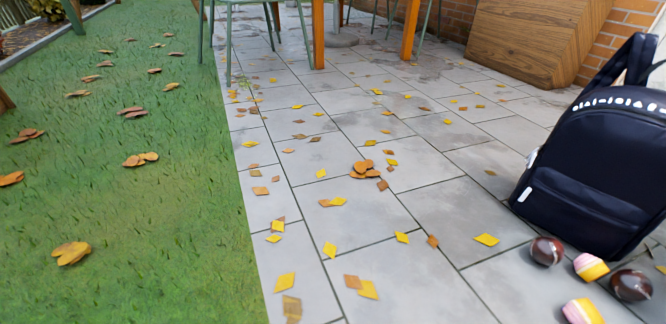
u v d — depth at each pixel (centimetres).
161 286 62.8
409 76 178.0
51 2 286.2
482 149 111.2
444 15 260.5
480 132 122.2
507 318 58.6
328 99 146.5
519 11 167.3
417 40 258.1
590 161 64.4
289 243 73.1
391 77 175.7
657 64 57.6
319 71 181.8
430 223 79.6
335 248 71.8
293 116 130.4
